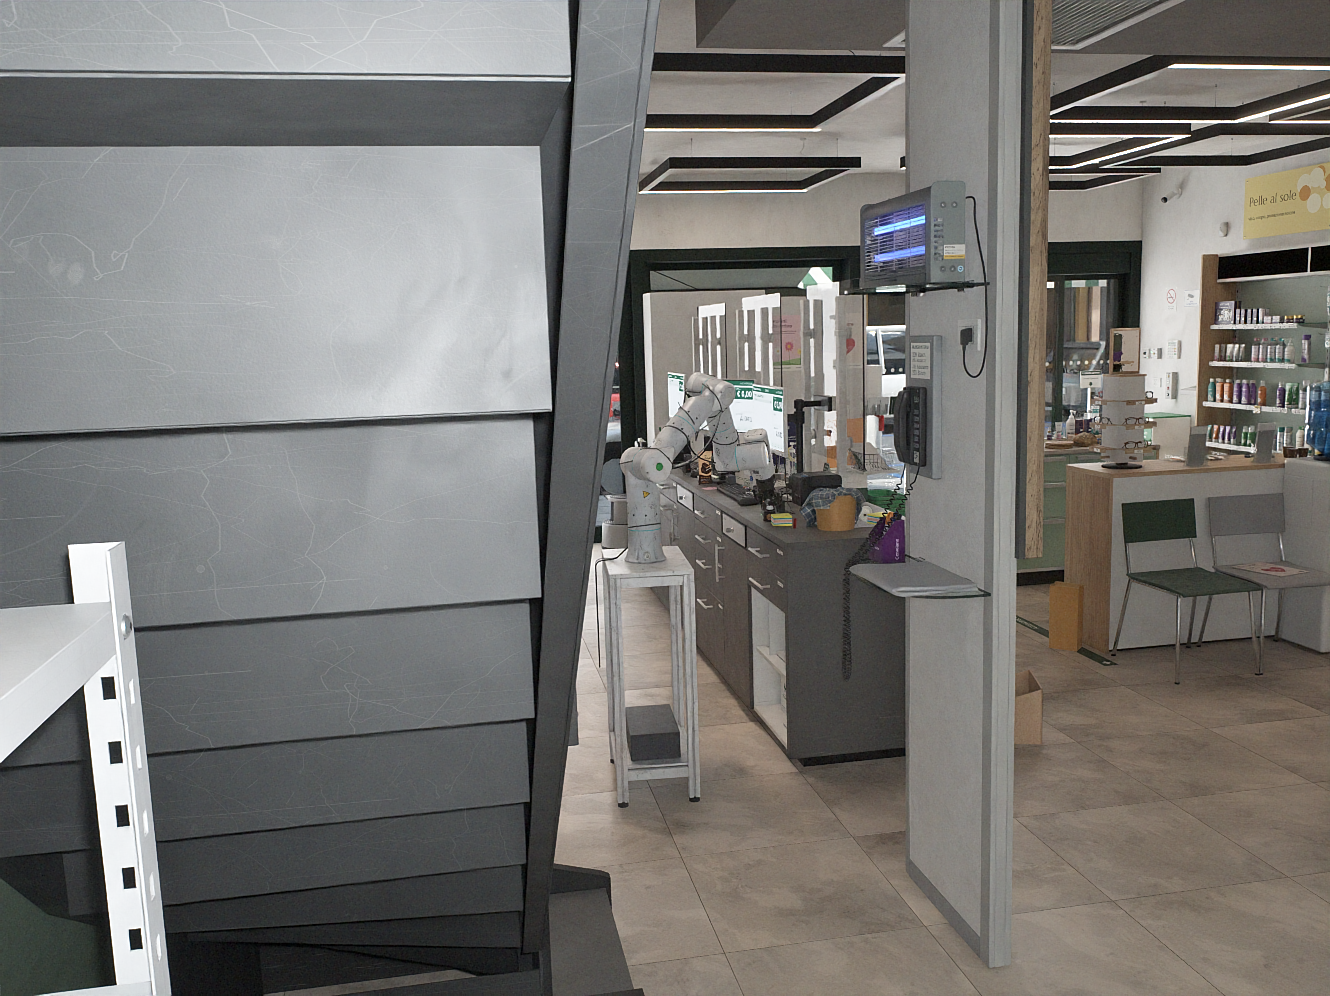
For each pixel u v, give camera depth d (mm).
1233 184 8714
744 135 7358
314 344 788
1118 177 8834
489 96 630
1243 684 5292
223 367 779
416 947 2515
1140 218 9872
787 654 4314
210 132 709
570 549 965
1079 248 9791
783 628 4753
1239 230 8678
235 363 780
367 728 1253
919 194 2847
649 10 554
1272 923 3209
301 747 1451
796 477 5099
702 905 3412
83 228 750
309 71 570
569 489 889
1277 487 5903
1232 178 8722
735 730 4899
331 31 569
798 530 4490
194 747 1221
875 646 4365
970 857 3106
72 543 972
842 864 3644
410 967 3079
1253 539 5919
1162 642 5902
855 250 9418
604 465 12359
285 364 786
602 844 3843
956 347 3008
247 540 999
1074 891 3425
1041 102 2701
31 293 750
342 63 572
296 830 1675
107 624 728
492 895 1973
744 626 4962
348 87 596
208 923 1945
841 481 5074
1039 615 6652
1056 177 9675
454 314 803
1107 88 5282
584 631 6620
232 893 1670
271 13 563
